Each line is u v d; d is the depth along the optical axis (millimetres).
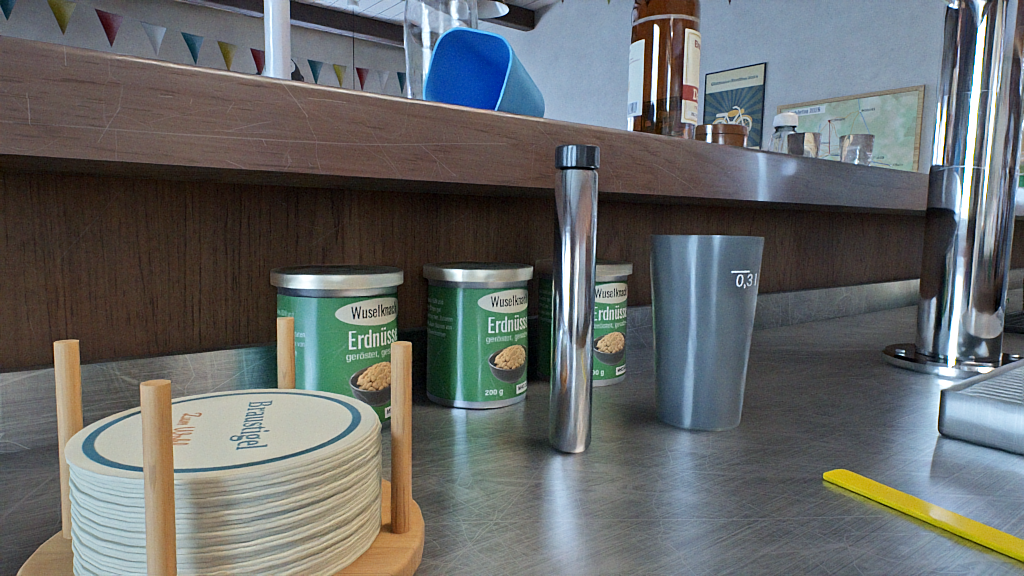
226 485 198
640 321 680
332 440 231
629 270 530
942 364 582
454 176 375
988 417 395
